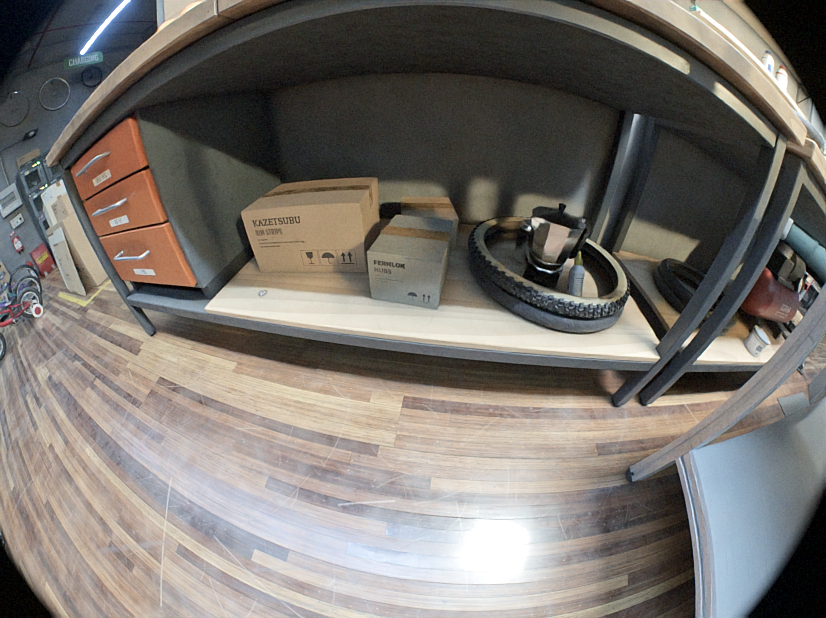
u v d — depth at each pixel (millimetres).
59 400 507
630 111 477
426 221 647
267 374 733
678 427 504
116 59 1615
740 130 132
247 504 448
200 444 541
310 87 686
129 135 295
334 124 779
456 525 437
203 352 787
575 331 508
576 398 647
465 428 612
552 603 269
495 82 604
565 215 476
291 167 908
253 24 179
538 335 522
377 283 581
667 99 230
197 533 365
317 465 540
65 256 954
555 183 786
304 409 652
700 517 185
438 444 583
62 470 319
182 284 587
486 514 449
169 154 399
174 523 365
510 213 906
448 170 844
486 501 471
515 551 377
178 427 566
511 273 547
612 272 635
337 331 558
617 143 584
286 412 642
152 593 205
